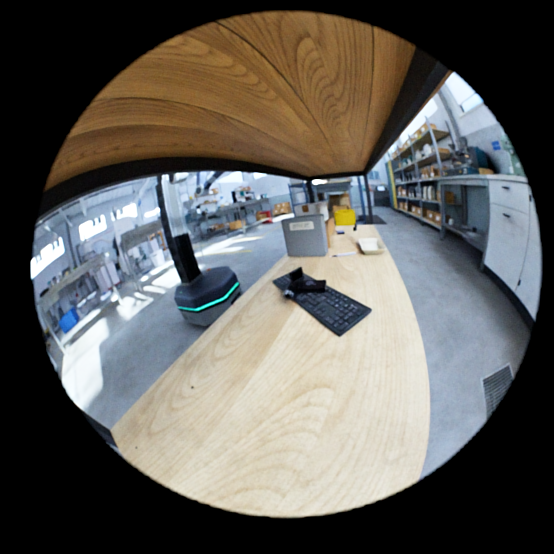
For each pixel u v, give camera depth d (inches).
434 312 23.45
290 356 14.05
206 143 12.92
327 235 40.37
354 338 14.32
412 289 33.54
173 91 3.01
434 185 73.11
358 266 28.90
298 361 13.29
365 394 8.23
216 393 10.09
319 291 22.46
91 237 110.74
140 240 66.53
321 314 18.49
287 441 5.72
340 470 2.53
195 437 5.04
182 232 37.66
